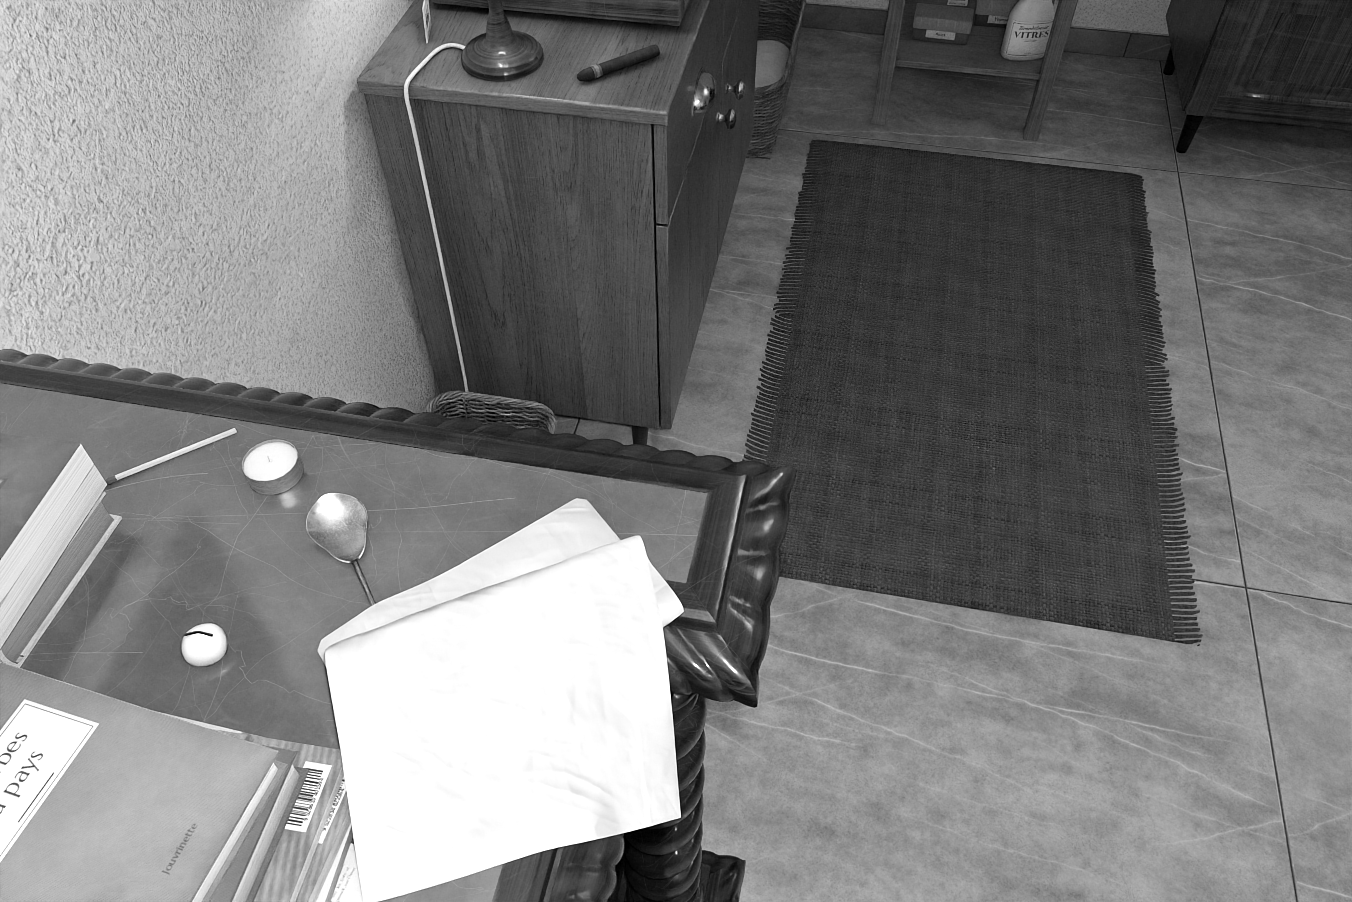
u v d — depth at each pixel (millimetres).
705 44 1600
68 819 526
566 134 1434
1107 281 2318
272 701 648
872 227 2446
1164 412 2075
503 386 1846
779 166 2609
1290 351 2180
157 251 1110
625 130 1410
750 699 680
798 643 1757
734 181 2213
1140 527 1895
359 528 726
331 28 1390
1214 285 2312
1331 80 2372
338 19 1405
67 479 679
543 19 1523
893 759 1626
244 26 1202
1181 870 1515
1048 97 2575
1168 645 1747
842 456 2008
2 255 909
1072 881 1507
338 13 1402
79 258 1000
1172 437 2026
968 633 1766
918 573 1838
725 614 755
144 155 1068
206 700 649
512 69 1413
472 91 1405
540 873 581
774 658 1740
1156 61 2900
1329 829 1550
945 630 1770
